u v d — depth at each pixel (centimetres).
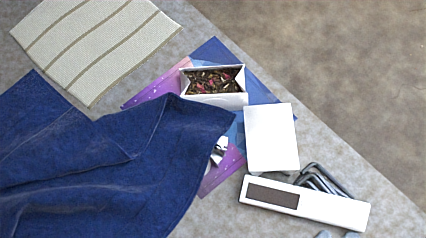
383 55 177.9
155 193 78.2
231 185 80.0
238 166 80.9
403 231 77.4
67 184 79.6
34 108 84.3
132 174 80.3
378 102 171.7
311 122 83.7
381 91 173.1
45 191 75.7
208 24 90.2
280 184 77.0
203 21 90.4
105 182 79.8
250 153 77.9
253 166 77.2
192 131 80.8
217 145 80.4
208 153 79.1
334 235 77.3
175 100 81.6
